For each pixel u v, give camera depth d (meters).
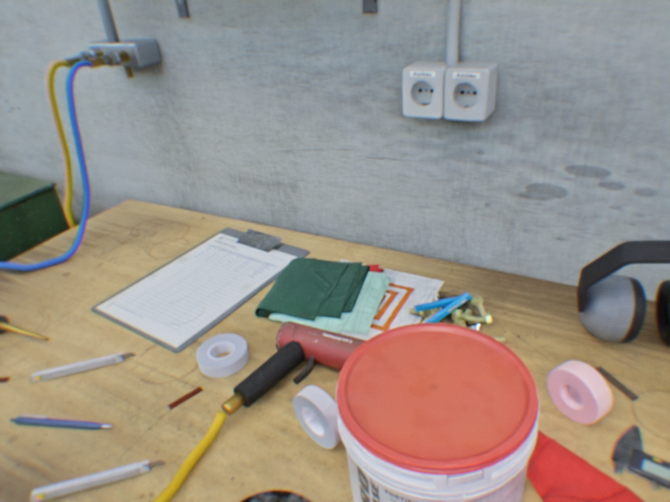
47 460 0.613
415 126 0.877
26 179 1.294
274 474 0.573
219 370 0.705
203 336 0.794
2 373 0.755
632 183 0.758
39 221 1.245
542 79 0.747
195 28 0.996
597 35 0.689
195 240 1.072
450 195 0.909
